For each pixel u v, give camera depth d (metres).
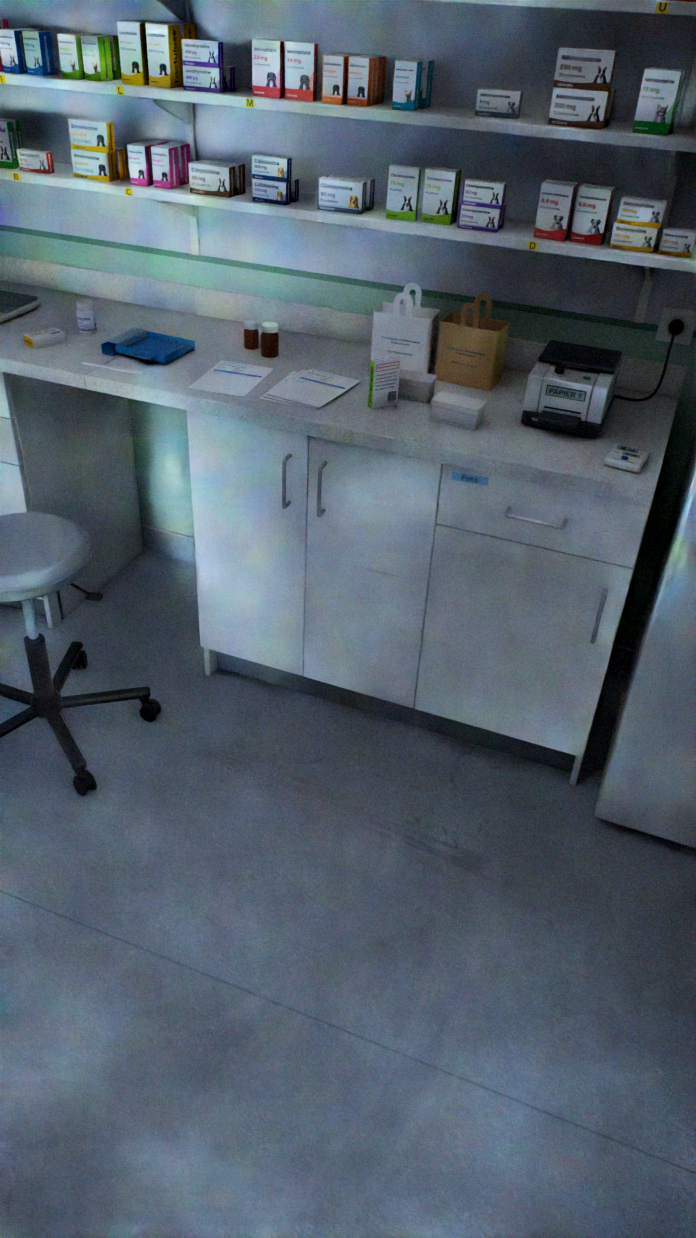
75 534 2.219
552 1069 1.789
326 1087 1.742
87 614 2.972
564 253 2.048
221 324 2.639
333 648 2.466
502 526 2.076
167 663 2.781
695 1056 1.824
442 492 2.088
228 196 2.299
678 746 2.071
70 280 2.805
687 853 2.253
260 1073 1.759
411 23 2.110
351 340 2.560
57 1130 1.657
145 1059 1.771
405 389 2.210
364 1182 1.607
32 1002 1.858
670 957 2.008
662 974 1.973
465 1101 1.731
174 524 3.195
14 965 1.925
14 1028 1.812
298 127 2.328
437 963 1.972
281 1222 1.550
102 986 1.894
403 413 2.156
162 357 2.332
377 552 2.244
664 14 1.925
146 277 2.721
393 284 2.450
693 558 1.820
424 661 2.370
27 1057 1.765
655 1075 1.788
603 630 2.120
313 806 2.328
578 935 2.045
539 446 2.034
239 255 2.573
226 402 2.165
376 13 2.126
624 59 1.993
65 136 2.581
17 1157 1.617
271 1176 1.609
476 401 2.095
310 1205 1.574
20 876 2.112
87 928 2.006
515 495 2.023
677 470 2.426
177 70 2.227
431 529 2.151
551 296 2.313
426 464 2.066
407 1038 1.829
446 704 2.419
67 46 2.253
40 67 2.320
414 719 2.579
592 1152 1.665
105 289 2.775
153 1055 1.779
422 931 2.036
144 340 2.463
